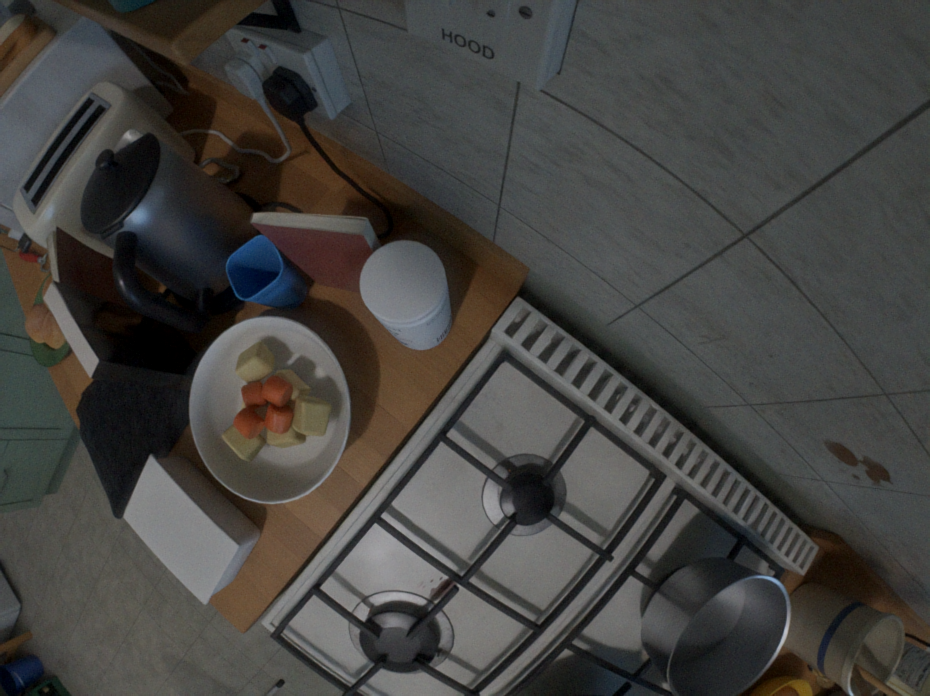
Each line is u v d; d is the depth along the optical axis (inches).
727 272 7.72
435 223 17.38
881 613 9.05
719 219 6.68
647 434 15.53
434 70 8.58
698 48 4.05
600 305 14.19
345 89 12.06
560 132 7.95
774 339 8.03
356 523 16.99
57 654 42.55
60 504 49.74
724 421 14.12
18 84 10.35
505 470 17.24
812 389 8.02
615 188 8.34
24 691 34.75
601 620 15.65
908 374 4.79
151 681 42.88
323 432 14.85
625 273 11.14
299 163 19.90
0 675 34.19
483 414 17.84
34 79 10.93
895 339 4.67
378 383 17.51
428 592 16.27
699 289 9.05
